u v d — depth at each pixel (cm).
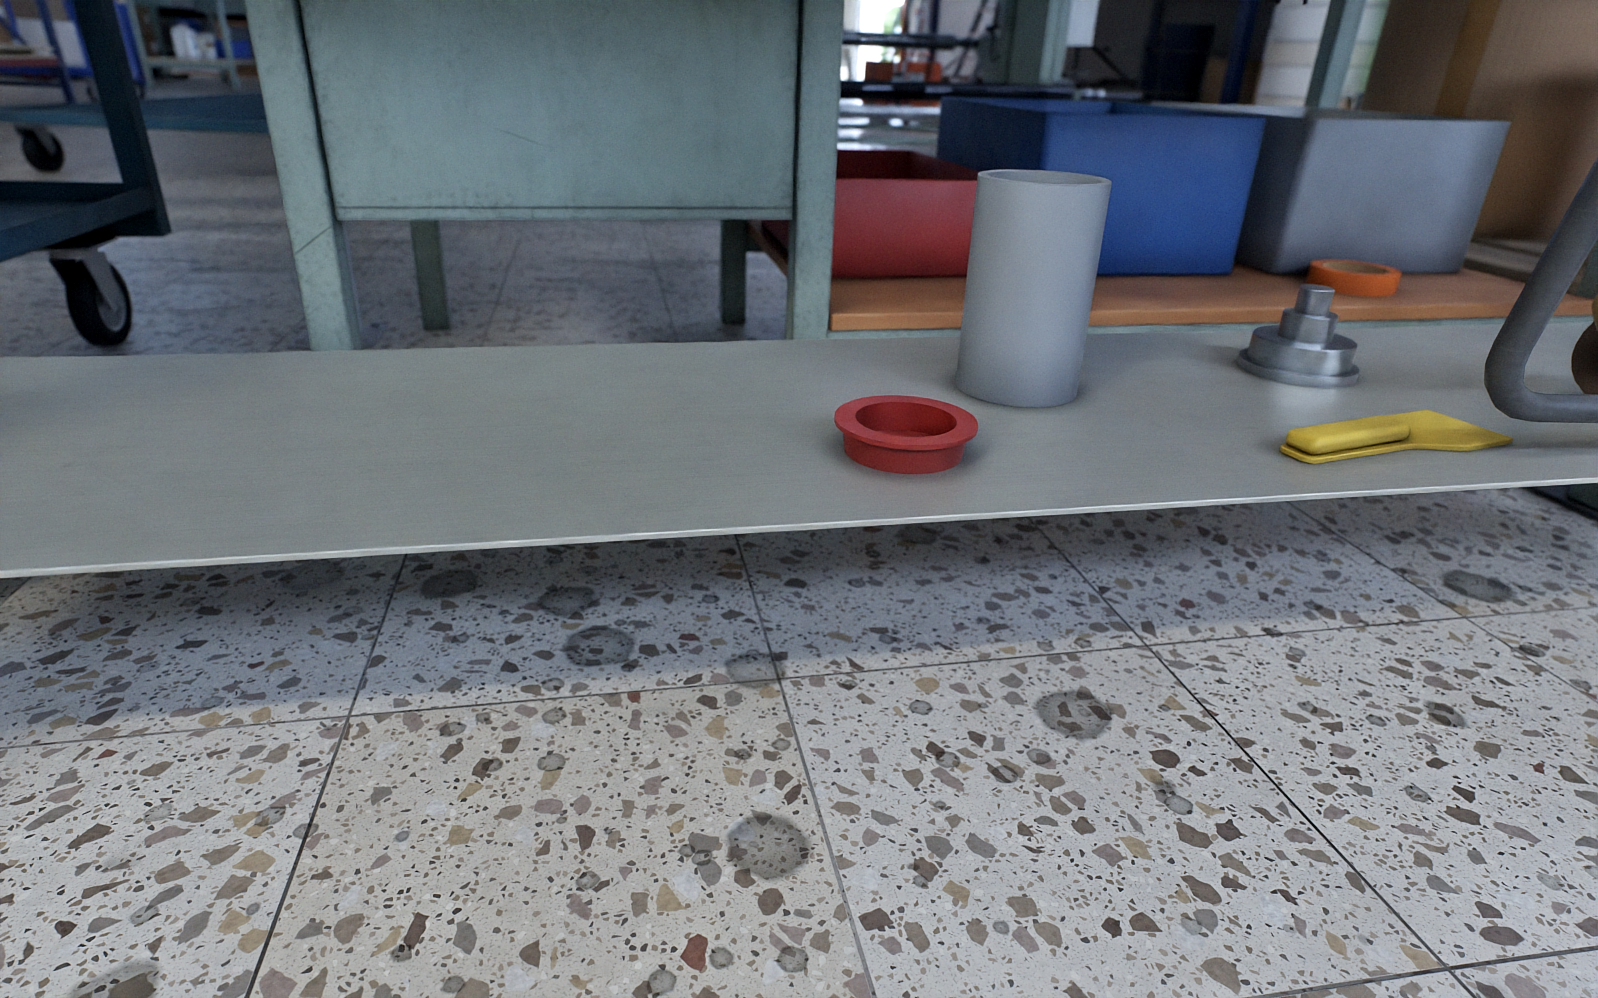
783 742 64.3
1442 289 124.0
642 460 55.7
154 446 55.4
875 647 74.9
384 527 47.1
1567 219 48.9
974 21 905.8
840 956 49.1
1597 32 163.9
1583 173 174.7
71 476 51.4
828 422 62.4
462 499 50.3
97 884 51.9
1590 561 92.0
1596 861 56.9
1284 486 55.2
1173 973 48.8
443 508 49.2
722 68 90.1
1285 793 61.2
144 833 55.3
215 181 299.7
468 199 90.8
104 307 137.3
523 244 220.6
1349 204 126.3
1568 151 172.1
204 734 63.2
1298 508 101.0
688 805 58.6
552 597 80.2
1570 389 74.2
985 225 63.4
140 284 174.7
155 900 51.0
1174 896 53.3
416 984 46.9
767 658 73.0
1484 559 91.7
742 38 89.3
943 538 92.2
